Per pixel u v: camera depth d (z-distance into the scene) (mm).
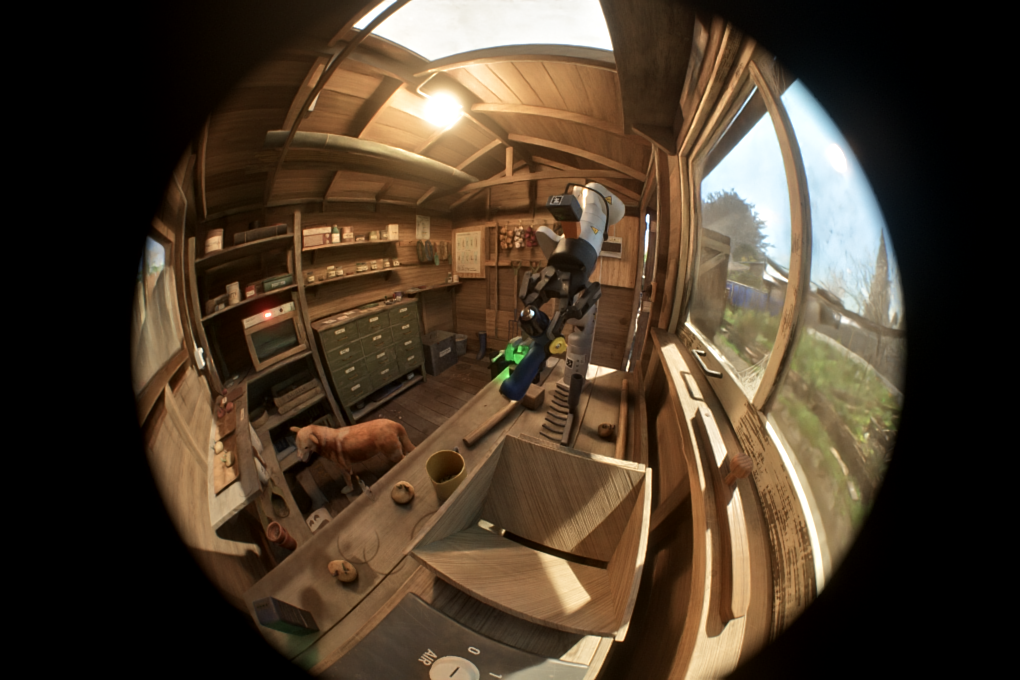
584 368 829
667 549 237
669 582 163
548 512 181
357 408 1722
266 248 753
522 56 333
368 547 260
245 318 635
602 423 619
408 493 387
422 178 1515
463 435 622
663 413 604
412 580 99
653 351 967
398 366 2023
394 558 257
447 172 1492
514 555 143
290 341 1077
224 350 619
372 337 1693
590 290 301
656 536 278
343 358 1448
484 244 2627
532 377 363
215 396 421
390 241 1779
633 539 119
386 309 1778
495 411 736
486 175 2126
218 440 224
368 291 1872
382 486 416
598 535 156
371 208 1644
